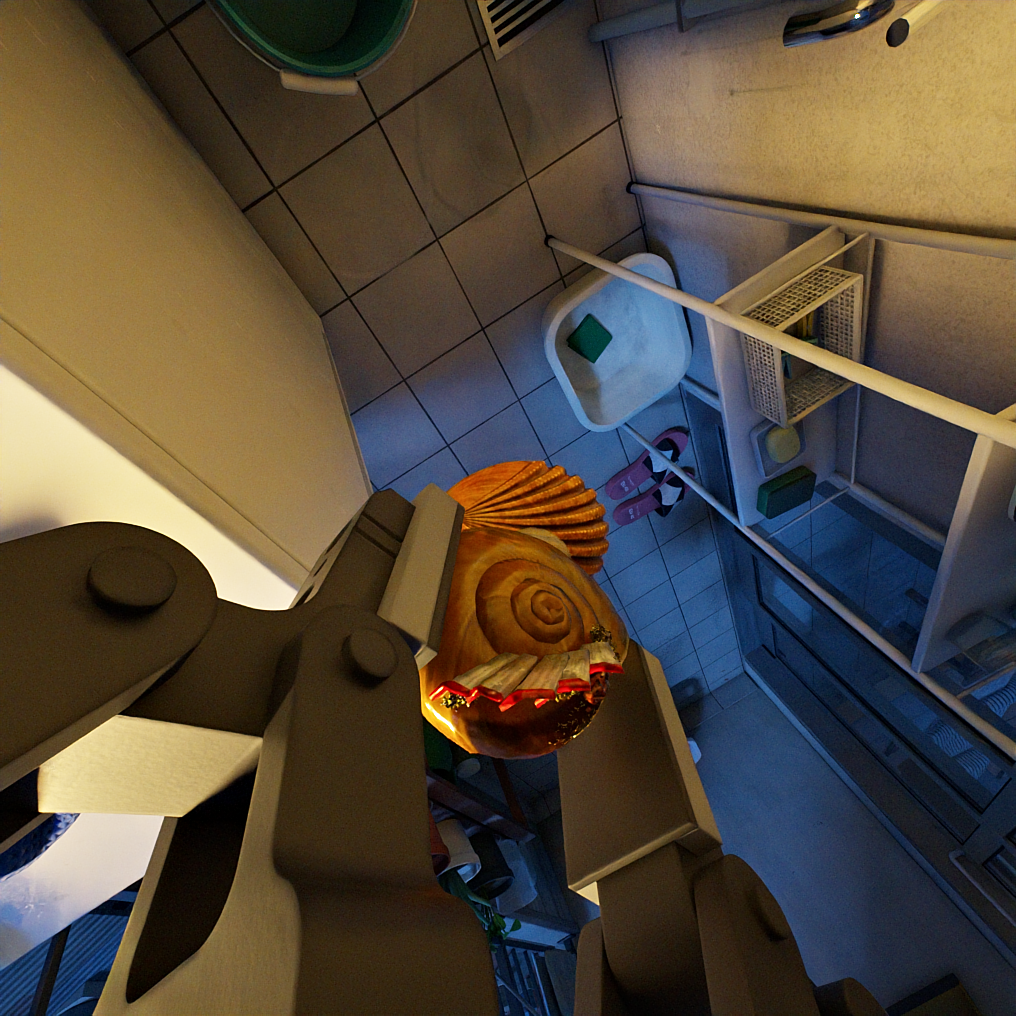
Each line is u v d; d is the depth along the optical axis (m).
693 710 2.583
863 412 0.837
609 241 1.085
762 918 0.059
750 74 0.681
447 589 0.064
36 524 0.195
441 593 0.063
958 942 1.812
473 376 1.159
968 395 0.662
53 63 0.389
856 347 0.698
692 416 1.454
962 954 1.795
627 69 0.880
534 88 0.886
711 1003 0.052
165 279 0.329
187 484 0.213
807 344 0.547
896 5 0.402
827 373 0.808
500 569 0.087
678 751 0.077
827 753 2.148
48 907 0.334
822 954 1.910
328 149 0.839
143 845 0.332
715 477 1.577
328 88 0.629
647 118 0.902
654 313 1.148
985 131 0.504
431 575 0.064
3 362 0.164
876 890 1.951
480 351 1.130
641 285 0.780
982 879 1.754
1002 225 0.532
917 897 1.904
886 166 0.594
